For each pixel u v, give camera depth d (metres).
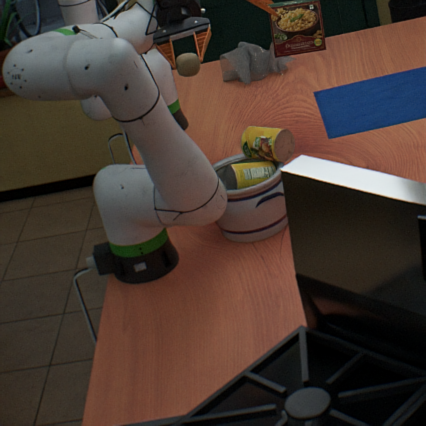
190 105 3.071
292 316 1.860
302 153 2.574
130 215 2.028
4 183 4.302
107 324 1.945
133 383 1.735
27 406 2.847
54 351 3.124
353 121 2.707
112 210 2.041
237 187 2.152
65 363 3.049
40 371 3.022
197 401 1.654
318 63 3.212
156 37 2.004
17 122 4.219
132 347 1.850
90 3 2.622
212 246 2.187
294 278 1.993
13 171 4.287
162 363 1.783
